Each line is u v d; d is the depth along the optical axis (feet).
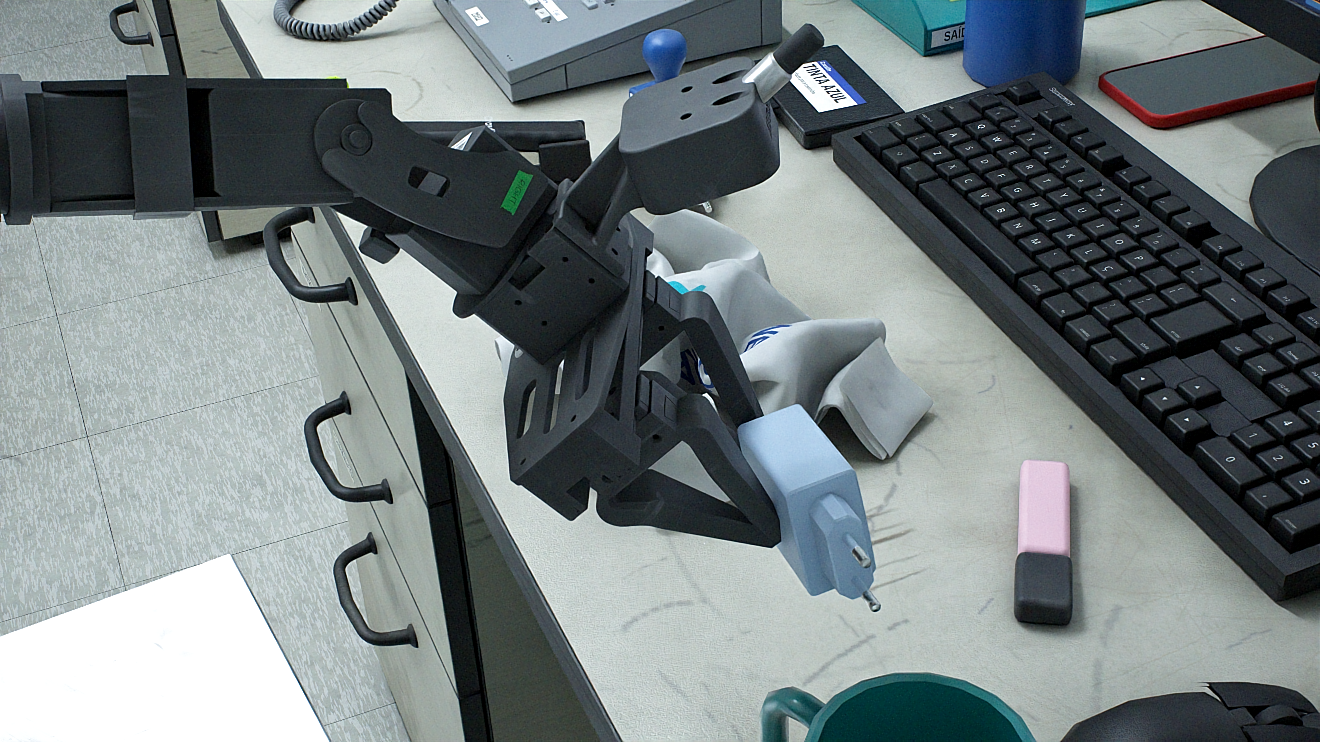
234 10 4.466
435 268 1.983
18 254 8.311
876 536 2.713
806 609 2.588
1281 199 3.410
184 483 6.834
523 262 1.962
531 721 4.407
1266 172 3.512
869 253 3.381
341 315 4.420
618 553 2.709
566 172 3.602
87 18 10.513
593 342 2.128
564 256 1.937
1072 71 3.901
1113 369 2.910
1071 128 3.522
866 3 4.256
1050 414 2.942
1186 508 2.711
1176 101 3.763
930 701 2.063
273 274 8.058
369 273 3.412
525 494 2.837
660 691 2.468
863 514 2.063
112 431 7.133
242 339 7.634
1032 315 3.069
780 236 3.448
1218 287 3.043
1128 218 3.257
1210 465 2.702
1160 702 2.261
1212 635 2.507
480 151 1.940
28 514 6.726
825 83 3.869
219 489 6.793
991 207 3.326
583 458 1.844
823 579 2.087
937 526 2.725
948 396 2.997
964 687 2.033
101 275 8.122
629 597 2.628
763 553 2.693
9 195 1.741
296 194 1.833
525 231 1.968
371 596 5.523
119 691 2.930
